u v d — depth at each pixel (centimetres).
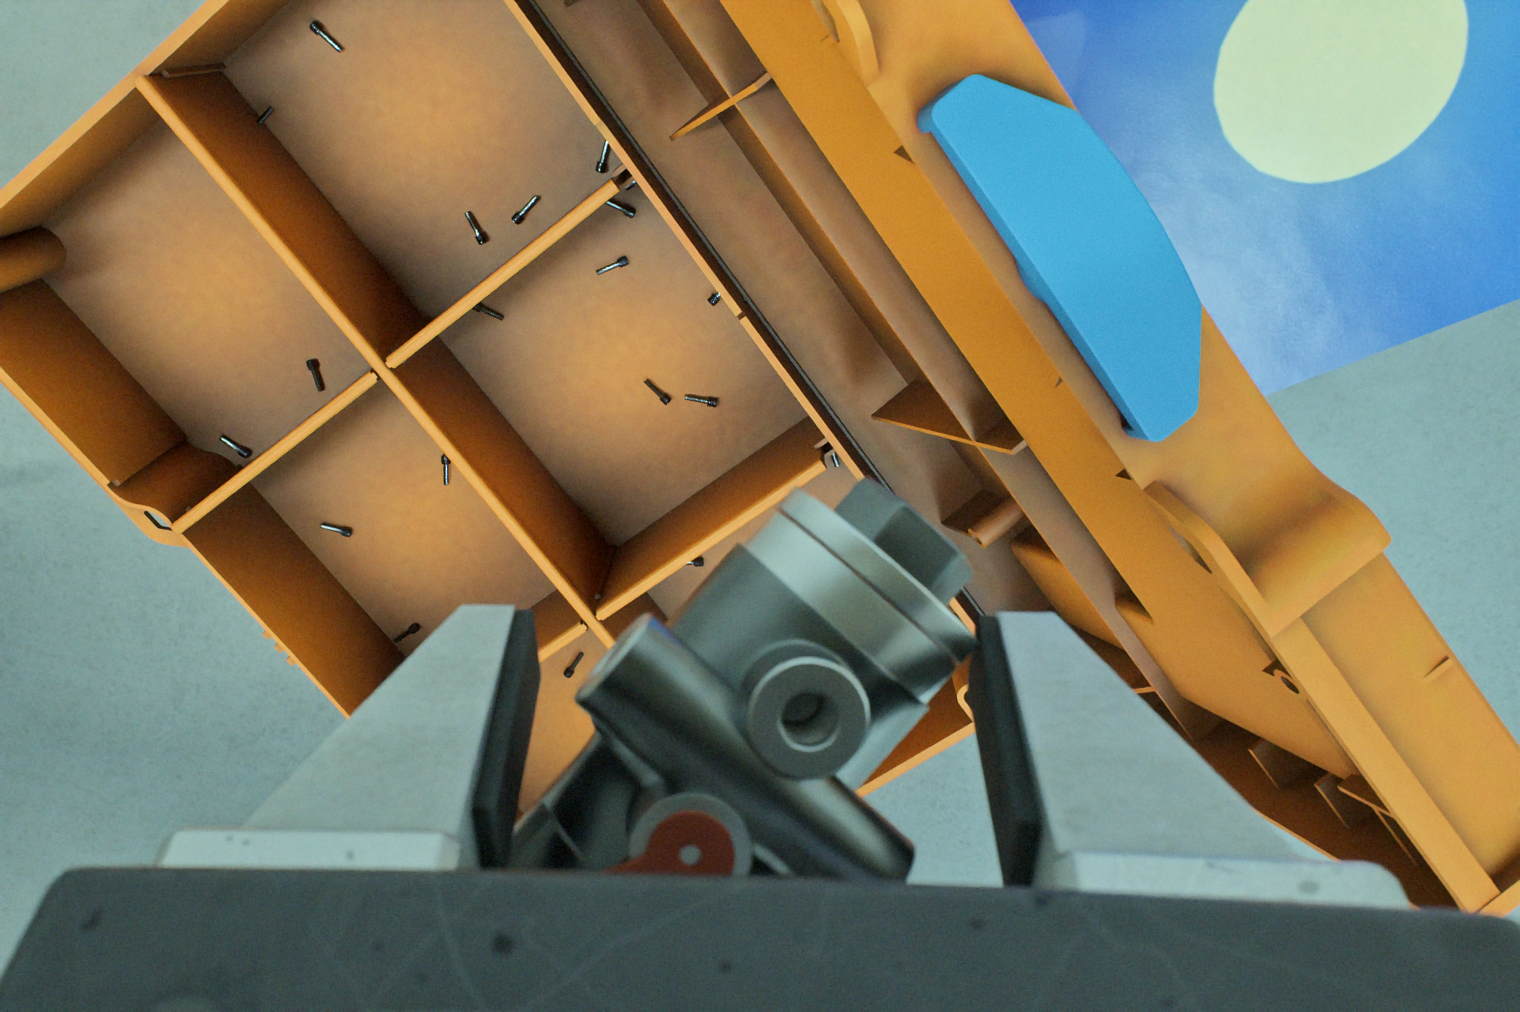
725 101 35.0
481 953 8.0
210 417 52.4
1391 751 27.2
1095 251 24.4
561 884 8.3
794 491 13.1
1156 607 35.2
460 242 49.1
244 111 47.3
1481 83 44.9
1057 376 28.4
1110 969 7.7
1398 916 8.0
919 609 12.3
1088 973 7.7
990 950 7.9
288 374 51.5
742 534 52.1
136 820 59.9
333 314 44.0
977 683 13.3
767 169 42.8
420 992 7.8
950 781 55.6
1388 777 27.3
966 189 24.9
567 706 55.5
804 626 12.3
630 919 8.1
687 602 13.3
